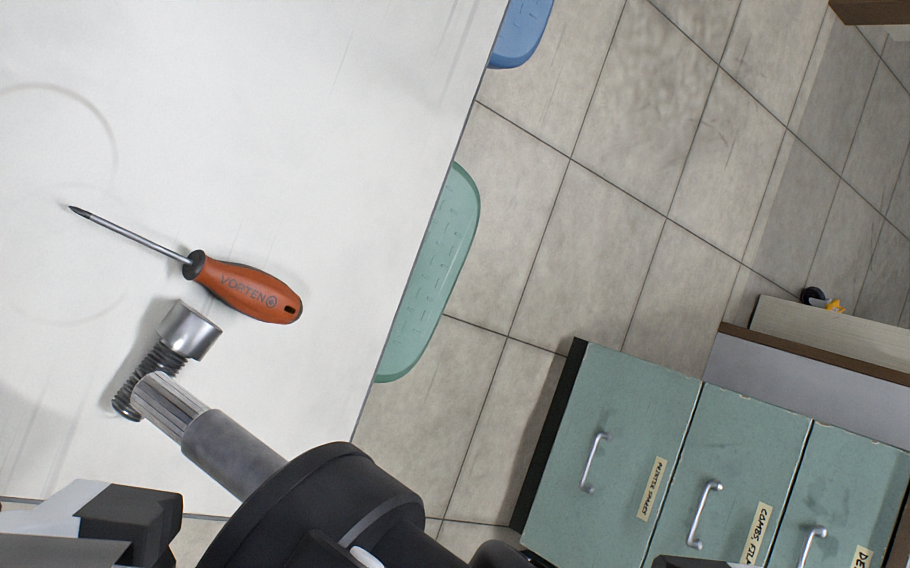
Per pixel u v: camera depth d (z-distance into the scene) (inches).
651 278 80.71
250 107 18.65
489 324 67.59
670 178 79.71
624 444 64.99
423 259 38.46
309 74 19.44
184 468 19.24
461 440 67.98
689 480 60.46
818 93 94.82
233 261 19.08
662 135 77.68
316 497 4.65
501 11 22.85
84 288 17.05
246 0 18.14
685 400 62.51
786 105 90.84
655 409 64.02
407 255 22.31
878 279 114.71
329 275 20.83
